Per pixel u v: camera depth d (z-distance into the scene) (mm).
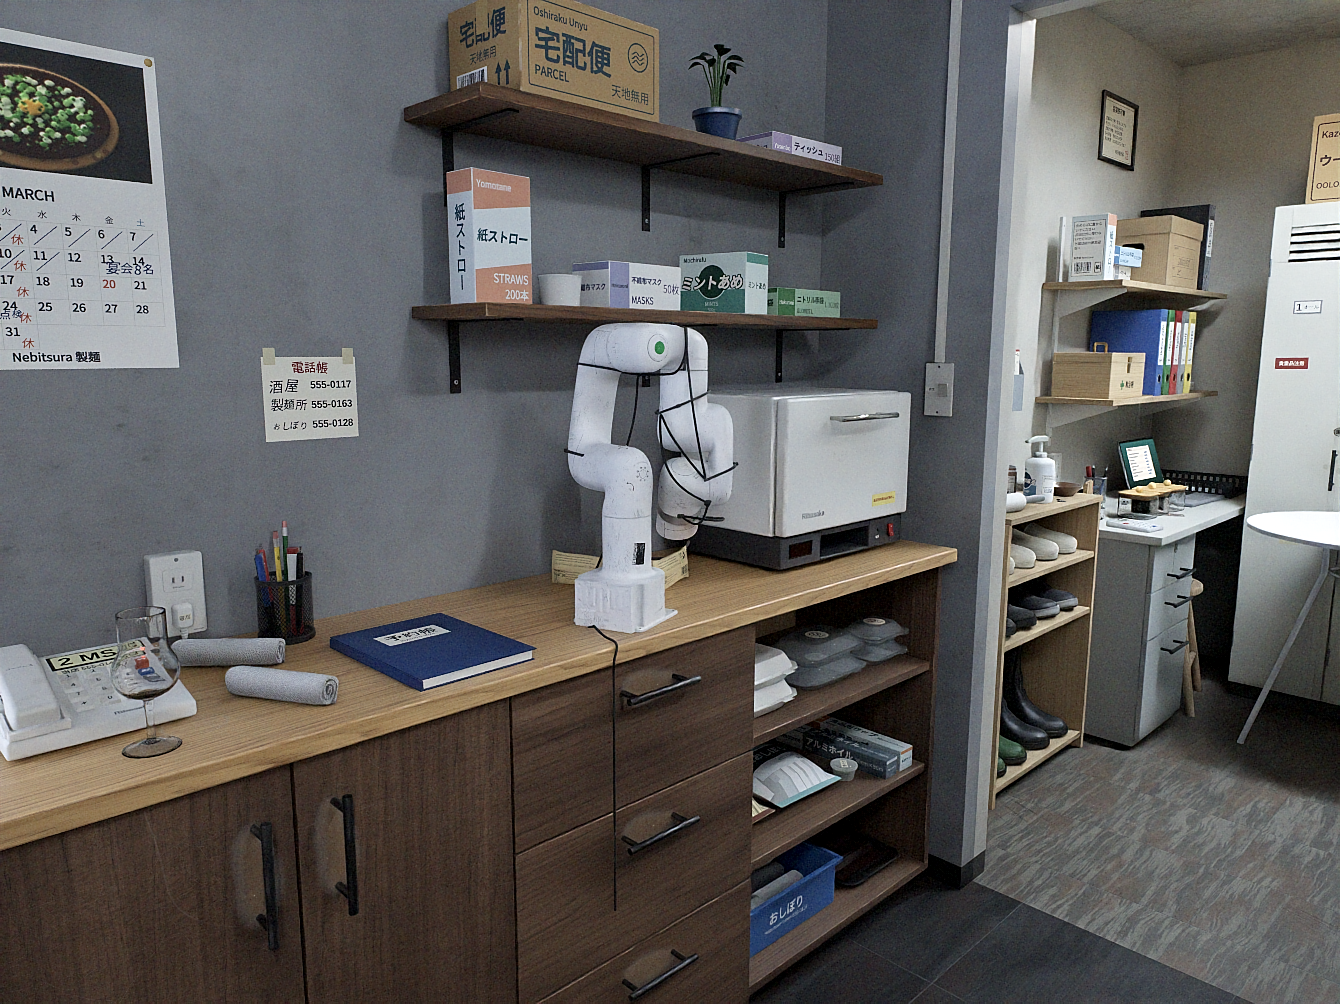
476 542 1742
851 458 1944
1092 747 3092
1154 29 3429
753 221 2171
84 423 1279
